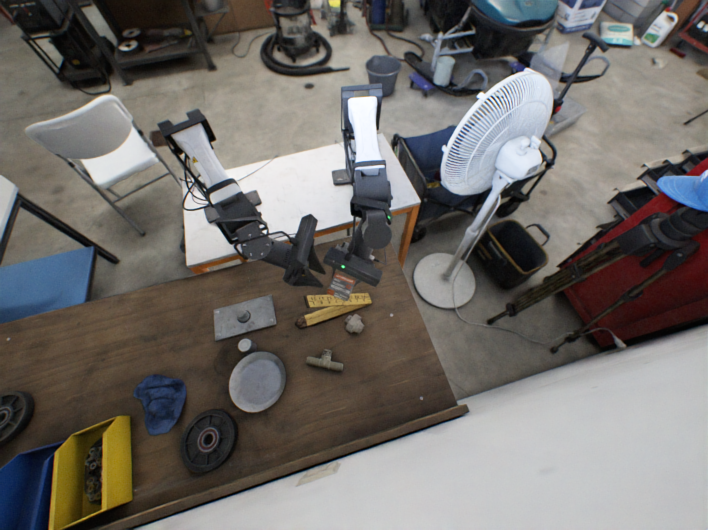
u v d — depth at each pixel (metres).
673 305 1.201
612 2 3.509
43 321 0.890
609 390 0.405
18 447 0.733
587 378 0.634
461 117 2.704
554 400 0.478
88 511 0.667
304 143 2.573
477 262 1.976
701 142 2.490
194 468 0.686
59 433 0.746
